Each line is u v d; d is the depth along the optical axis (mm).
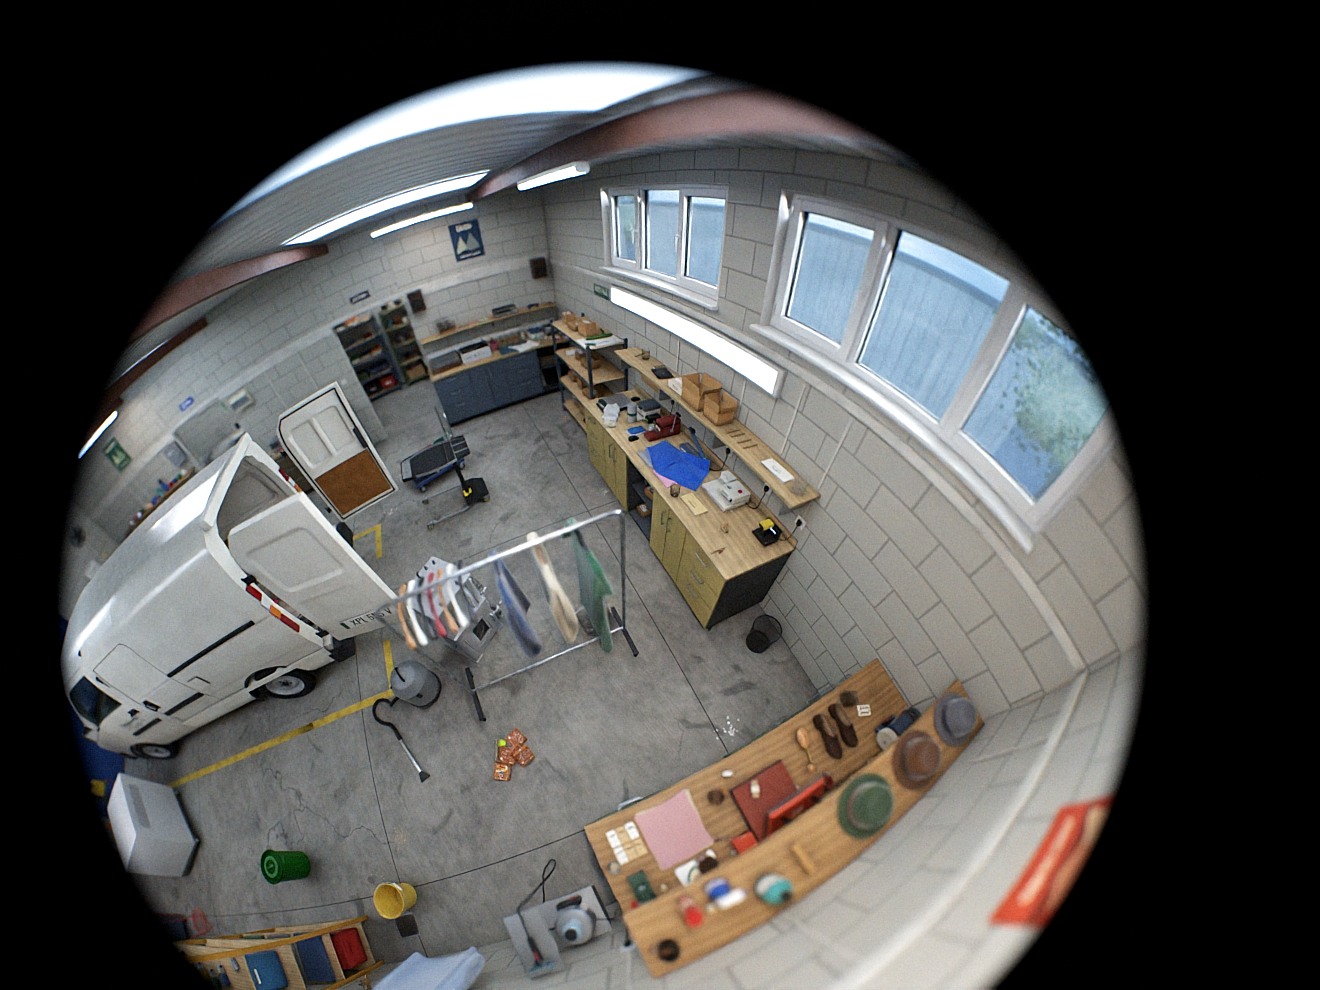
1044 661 905
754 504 2687
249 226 558
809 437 1896
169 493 3425
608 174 1925
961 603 1315
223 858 2070
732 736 2686
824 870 1060
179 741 2684
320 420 2504
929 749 1147
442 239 3122
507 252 3627
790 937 817
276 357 3211
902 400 1275
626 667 3034
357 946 1735
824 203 945
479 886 2198
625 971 1062
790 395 1869
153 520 1613
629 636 3054
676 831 1629
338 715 2903
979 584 1186
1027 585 922
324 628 2452
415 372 6086
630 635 3178
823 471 1917
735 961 836
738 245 1510
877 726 1785
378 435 5091
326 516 4344
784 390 1892
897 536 1586
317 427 2520
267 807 2415
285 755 2691
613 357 3805
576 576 3520
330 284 2897
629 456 3038
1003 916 314
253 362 3061
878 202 696
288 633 2254
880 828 1096
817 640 2596
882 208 704
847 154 601
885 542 1682
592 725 2806
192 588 1567
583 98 427
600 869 2256
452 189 1978
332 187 671
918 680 1719
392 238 2814
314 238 1727
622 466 3331
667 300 2370
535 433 4800
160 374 2161
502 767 2631
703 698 2858
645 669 3015
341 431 2710
